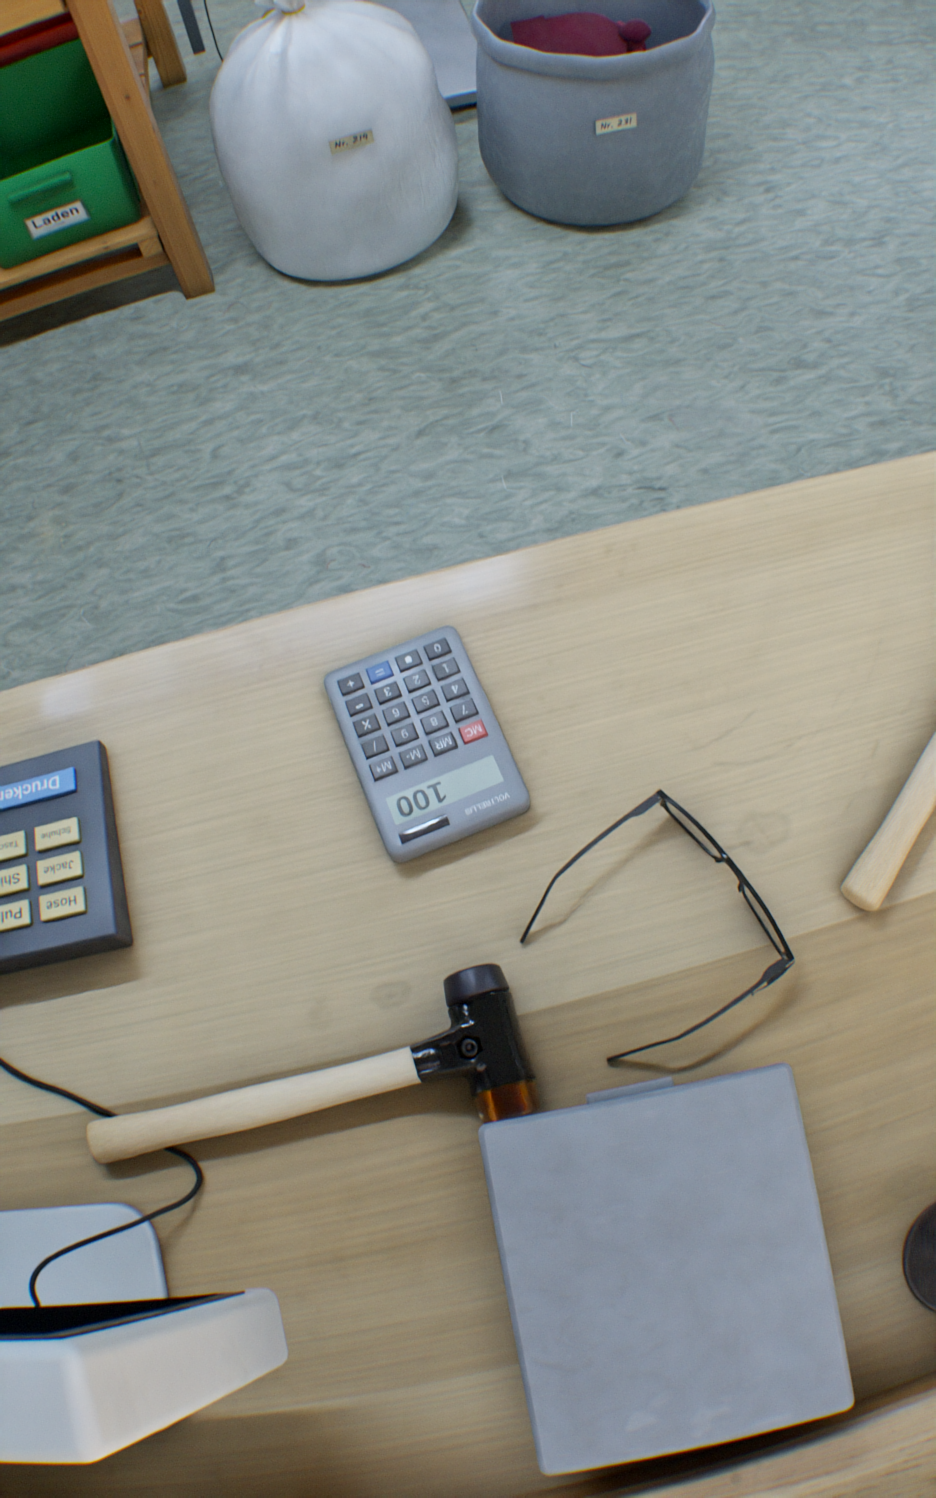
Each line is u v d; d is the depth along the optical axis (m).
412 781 0.791
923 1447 0.548
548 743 0.811
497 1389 0.651
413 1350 0.665
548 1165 0.589
